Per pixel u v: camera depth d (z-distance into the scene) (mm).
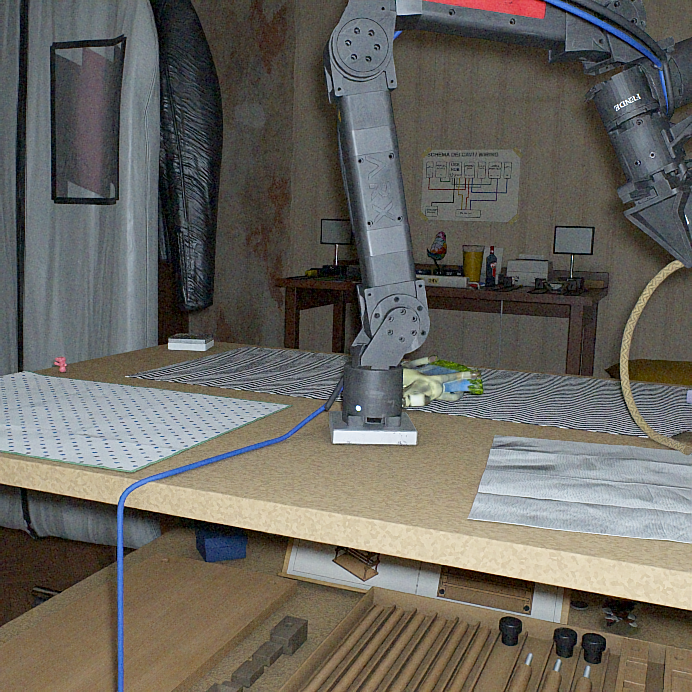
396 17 789
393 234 825
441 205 3679
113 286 1469
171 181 1559
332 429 836
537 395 1114
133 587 1245
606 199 3421
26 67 1514
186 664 1034
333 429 833
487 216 3610
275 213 3984
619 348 3470
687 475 764
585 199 3452
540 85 3466
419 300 836
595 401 1087
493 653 1114
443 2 801
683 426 961
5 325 1621
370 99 805
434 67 3622
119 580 702
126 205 1432
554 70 3439
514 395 1109
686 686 994
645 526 625
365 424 857
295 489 690
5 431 841
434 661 1088
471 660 1069
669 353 3399
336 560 1317
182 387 1095
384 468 758
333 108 3815
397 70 3684
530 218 3544
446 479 731
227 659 1084
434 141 3659
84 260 1516
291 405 1004
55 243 1543
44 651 1054
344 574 1304
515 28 813
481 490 699
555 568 577
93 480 718
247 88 3964
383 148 812
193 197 1566
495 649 1125
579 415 1001
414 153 3699
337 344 3830
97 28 1447
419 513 642
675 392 1168
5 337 1624
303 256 3956
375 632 1154
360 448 824
